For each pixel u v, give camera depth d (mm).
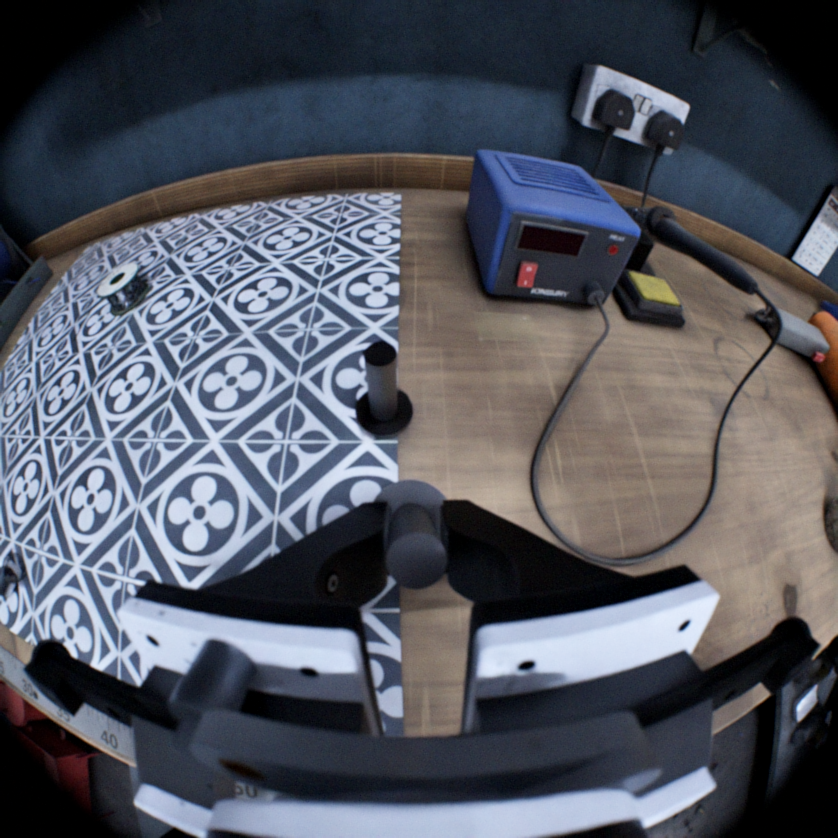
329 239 330
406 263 312
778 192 317
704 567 180
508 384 245
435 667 153
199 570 167
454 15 211
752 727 581
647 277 298
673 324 295
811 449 237
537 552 79
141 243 344
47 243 334
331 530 94
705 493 208
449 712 141
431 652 157
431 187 406
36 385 221
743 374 279
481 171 262
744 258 443
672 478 213
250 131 321
